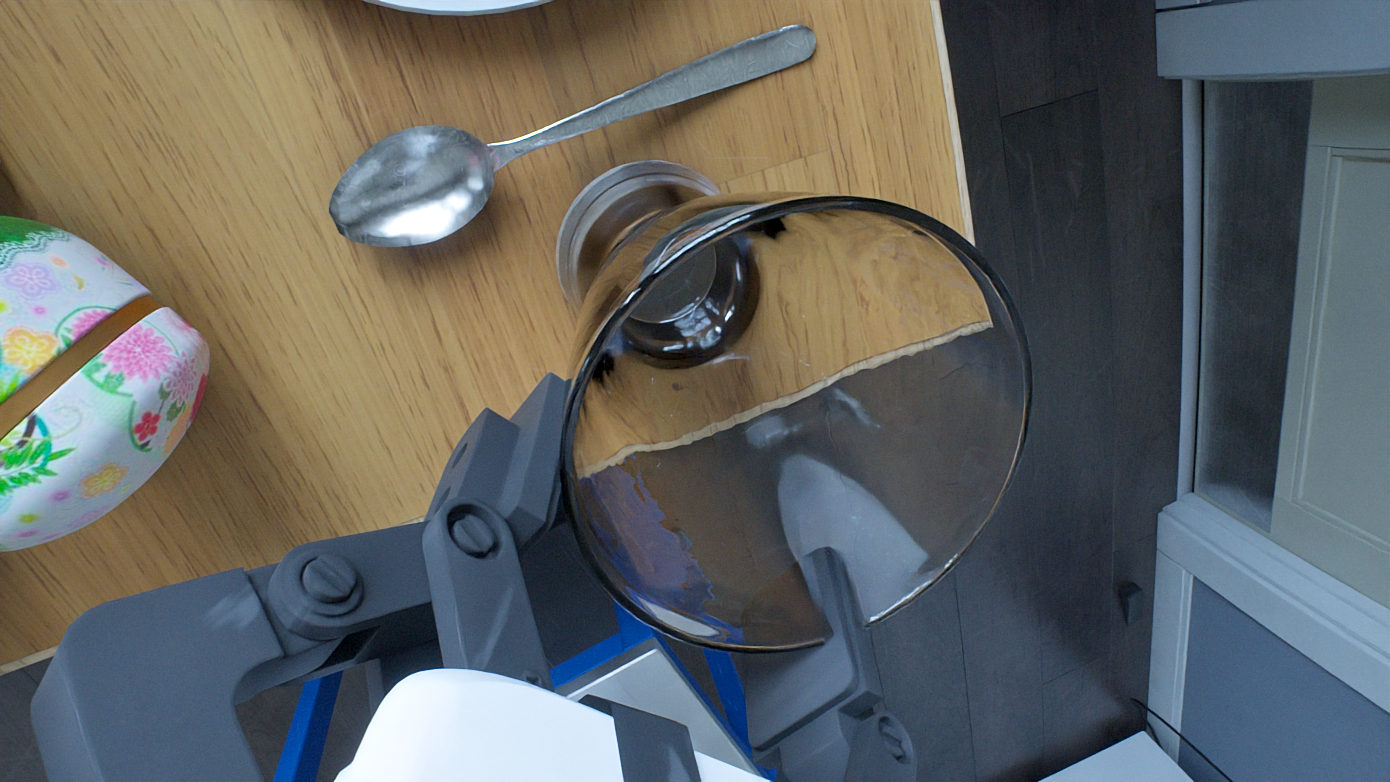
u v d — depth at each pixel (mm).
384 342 268
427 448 287
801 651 149
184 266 242
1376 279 988
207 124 229
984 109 1074
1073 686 1632
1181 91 1139
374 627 91
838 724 132
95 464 183
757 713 149
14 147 218
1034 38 1051
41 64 212
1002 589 1449
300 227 247
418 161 246
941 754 1604
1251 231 1142
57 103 216
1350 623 1130
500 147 238
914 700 1510
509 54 243
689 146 269
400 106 241
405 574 94
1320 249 1043
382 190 246
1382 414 1043
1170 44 1071
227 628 75
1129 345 1301
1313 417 1155
